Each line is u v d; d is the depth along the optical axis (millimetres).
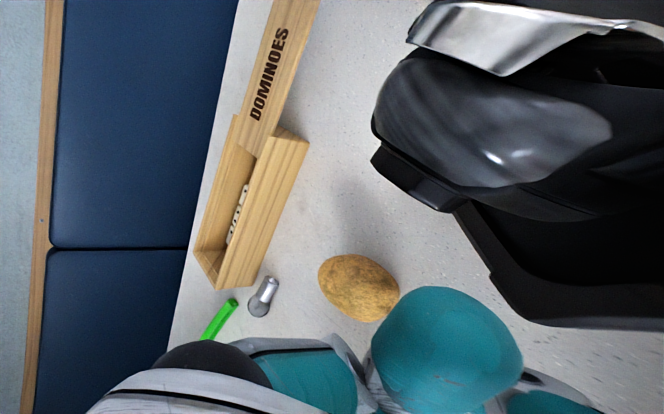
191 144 848
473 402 70
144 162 817
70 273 843
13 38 675
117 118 759
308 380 55
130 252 894
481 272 199
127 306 942
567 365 178
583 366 175
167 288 973
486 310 70
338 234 285
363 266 227
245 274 368
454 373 66
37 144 758
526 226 165
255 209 327
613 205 117
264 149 296
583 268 154
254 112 316
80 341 923
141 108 772
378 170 126
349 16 285
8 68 687
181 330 542
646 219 146
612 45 93
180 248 963
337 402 61
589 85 95
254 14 401
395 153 121
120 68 727
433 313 69
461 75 100
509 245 169
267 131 299
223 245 418
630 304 142
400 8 247
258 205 326
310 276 311
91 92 721
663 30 87
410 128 110
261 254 363
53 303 855
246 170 376
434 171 110
